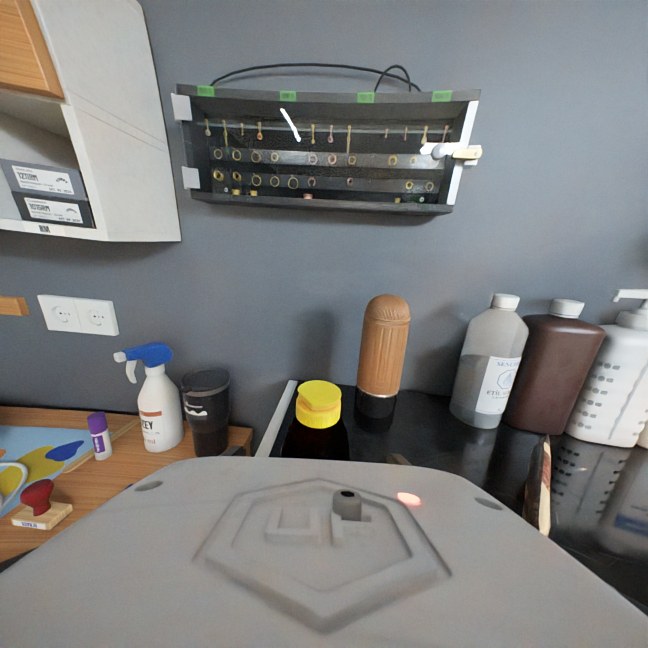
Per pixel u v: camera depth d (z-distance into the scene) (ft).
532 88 1.422
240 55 1.502
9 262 2.026
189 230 1.812
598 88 1.409
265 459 0.280
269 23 1.453
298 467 0.259
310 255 1.775
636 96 1.410
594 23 1.355
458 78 1.433
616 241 1.584
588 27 1.358
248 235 1.779
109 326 2.067
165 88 1.587
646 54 1.373
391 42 1.420
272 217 1.727
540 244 1.618
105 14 1.308
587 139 1.463
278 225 1.738
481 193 1.568
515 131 1.473
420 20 1.390
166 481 0.224
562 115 1.443
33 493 1.420
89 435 2.042
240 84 1.537
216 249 1.831
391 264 1.737
